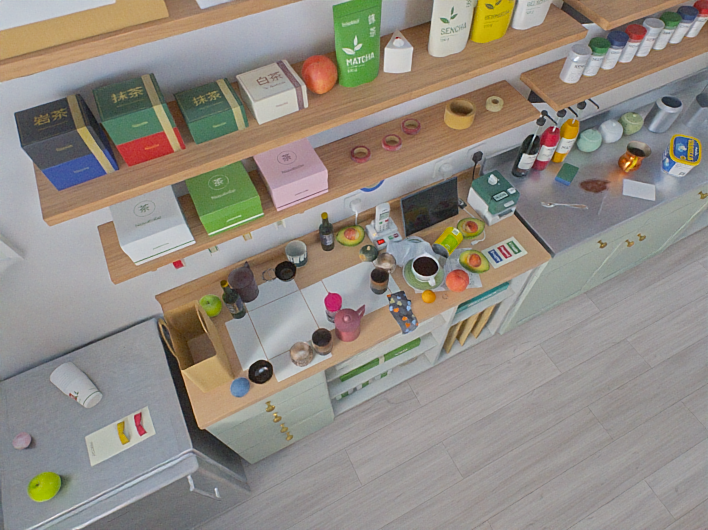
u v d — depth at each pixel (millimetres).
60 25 681
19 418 1497
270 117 1043
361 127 1454
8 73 686
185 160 985
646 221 2029
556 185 1937
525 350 2494
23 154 1031
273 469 2190
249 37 1062
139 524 1587
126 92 921
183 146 996
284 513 2091
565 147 1923
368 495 2126
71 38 700
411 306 1640
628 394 2361
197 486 1559
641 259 2602
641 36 1546
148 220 1163
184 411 1535
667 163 1931
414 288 1659
